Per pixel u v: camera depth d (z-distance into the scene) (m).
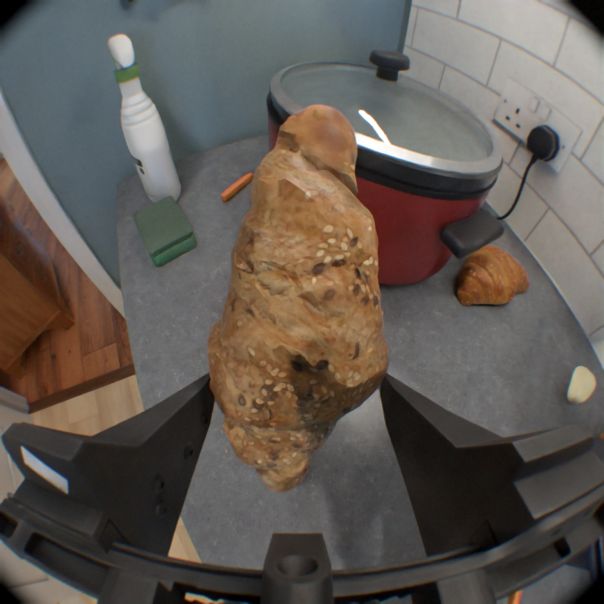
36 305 1.062
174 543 0.867
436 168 0.205
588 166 0.249
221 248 0.395
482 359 0.323
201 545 0.222
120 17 0.248
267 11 0.341
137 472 0.064
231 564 0.214
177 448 0.086
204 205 0.437
